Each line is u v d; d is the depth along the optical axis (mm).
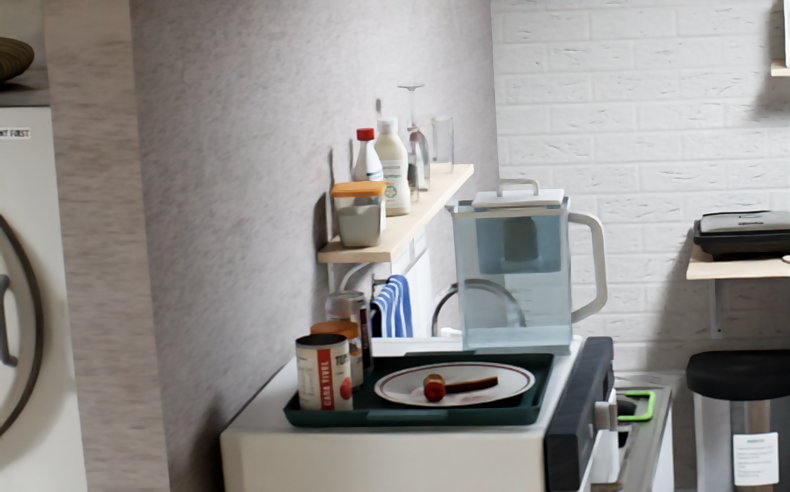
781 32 5586
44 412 2781
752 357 5520
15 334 2734
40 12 3250
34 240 2759
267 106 3251
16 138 2748
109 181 2606
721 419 5369
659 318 5689
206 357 2844
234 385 2978
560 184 5683
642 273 5683
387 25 4236
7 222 2761
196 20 2879
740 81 5608
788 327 5656
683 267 5670
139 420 2632
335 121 3726
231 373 2966
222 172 2977
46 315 2767
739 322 5668
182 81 2800
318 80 3607
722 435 5372
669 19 5612
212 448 2844
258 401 2909
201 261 2848
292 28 3435
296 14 3466
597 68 5644
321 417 2755
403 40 4401
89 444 2643
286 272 3321
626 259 5684
